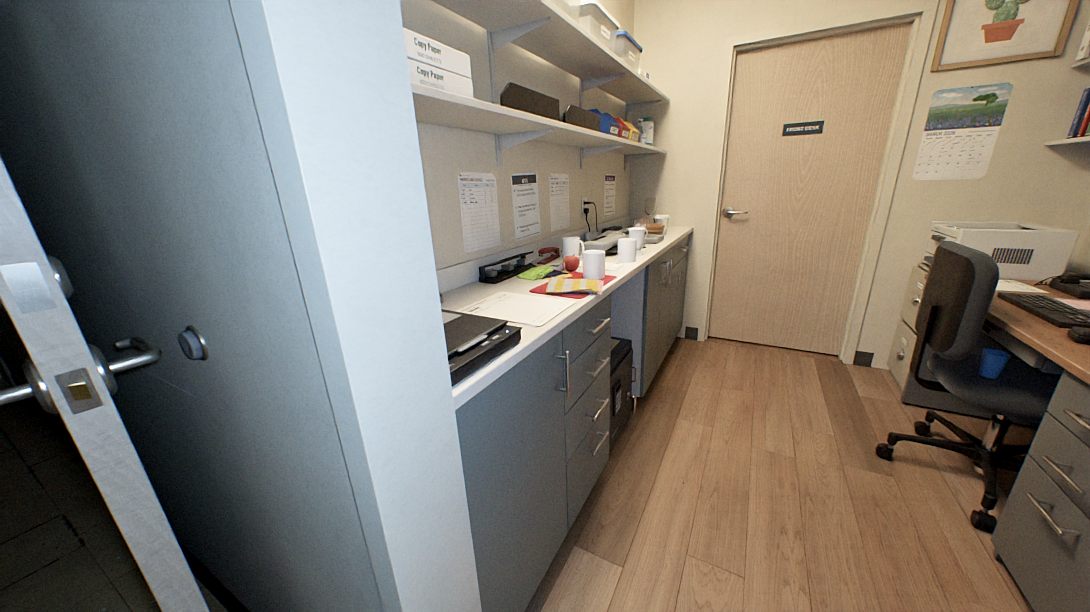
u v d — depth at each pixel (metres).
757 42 2.291
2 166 0.414
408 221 0.447
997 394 1.304
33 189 0.851
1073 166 1.840
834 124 2.282
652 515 1.435
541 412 0.981
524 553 0.990
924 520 1.378
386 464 0.461
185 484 0.981
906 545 1.288
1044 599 1.000
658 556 1.278
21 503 1.590
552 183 1.829
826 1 2.084
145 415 0.971
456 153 1.243
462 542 0.618
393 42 0.402
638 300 1.881
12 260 0.428
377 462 0.449
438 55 0.821
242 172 0.408
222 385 0.632
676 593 1.162
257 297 0.477
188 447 0.857
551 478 1.087
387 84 0.402
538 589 1.186
